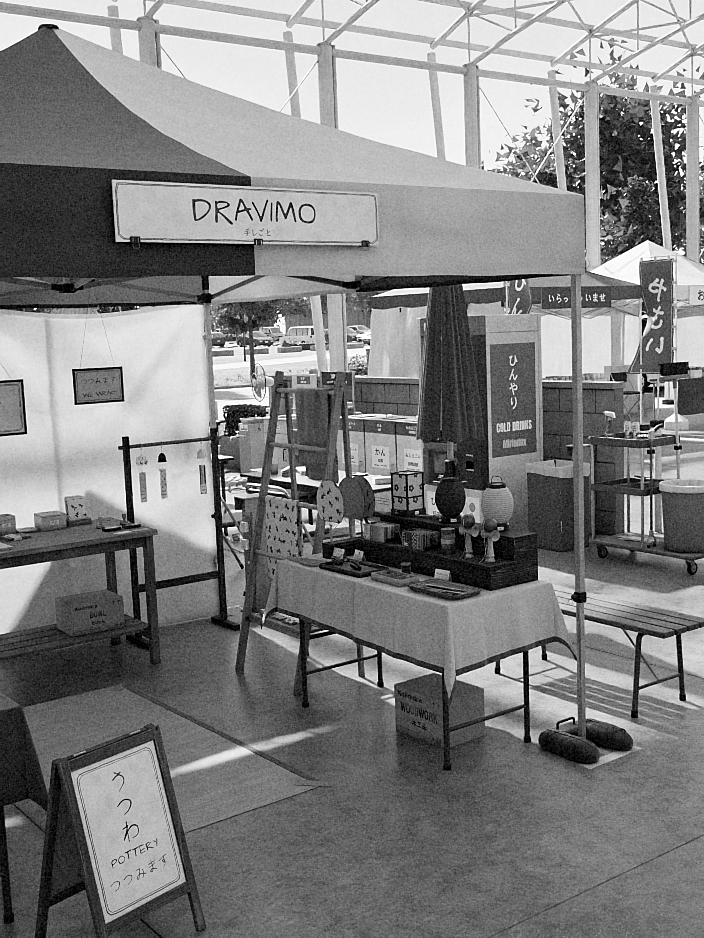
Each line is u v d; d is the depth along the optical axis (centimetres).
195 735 499.2
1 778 330.2
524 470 918.1
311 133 443.9
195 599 700.2
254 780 447.0
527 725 475.5
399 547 497.5
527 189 428.2
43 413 634.1
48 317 631.0
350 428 1069.8
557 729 473.0
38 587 639.7
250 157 390.3
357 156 430.4
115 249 326.8
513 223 419.3
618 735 463.6
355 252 377.4
